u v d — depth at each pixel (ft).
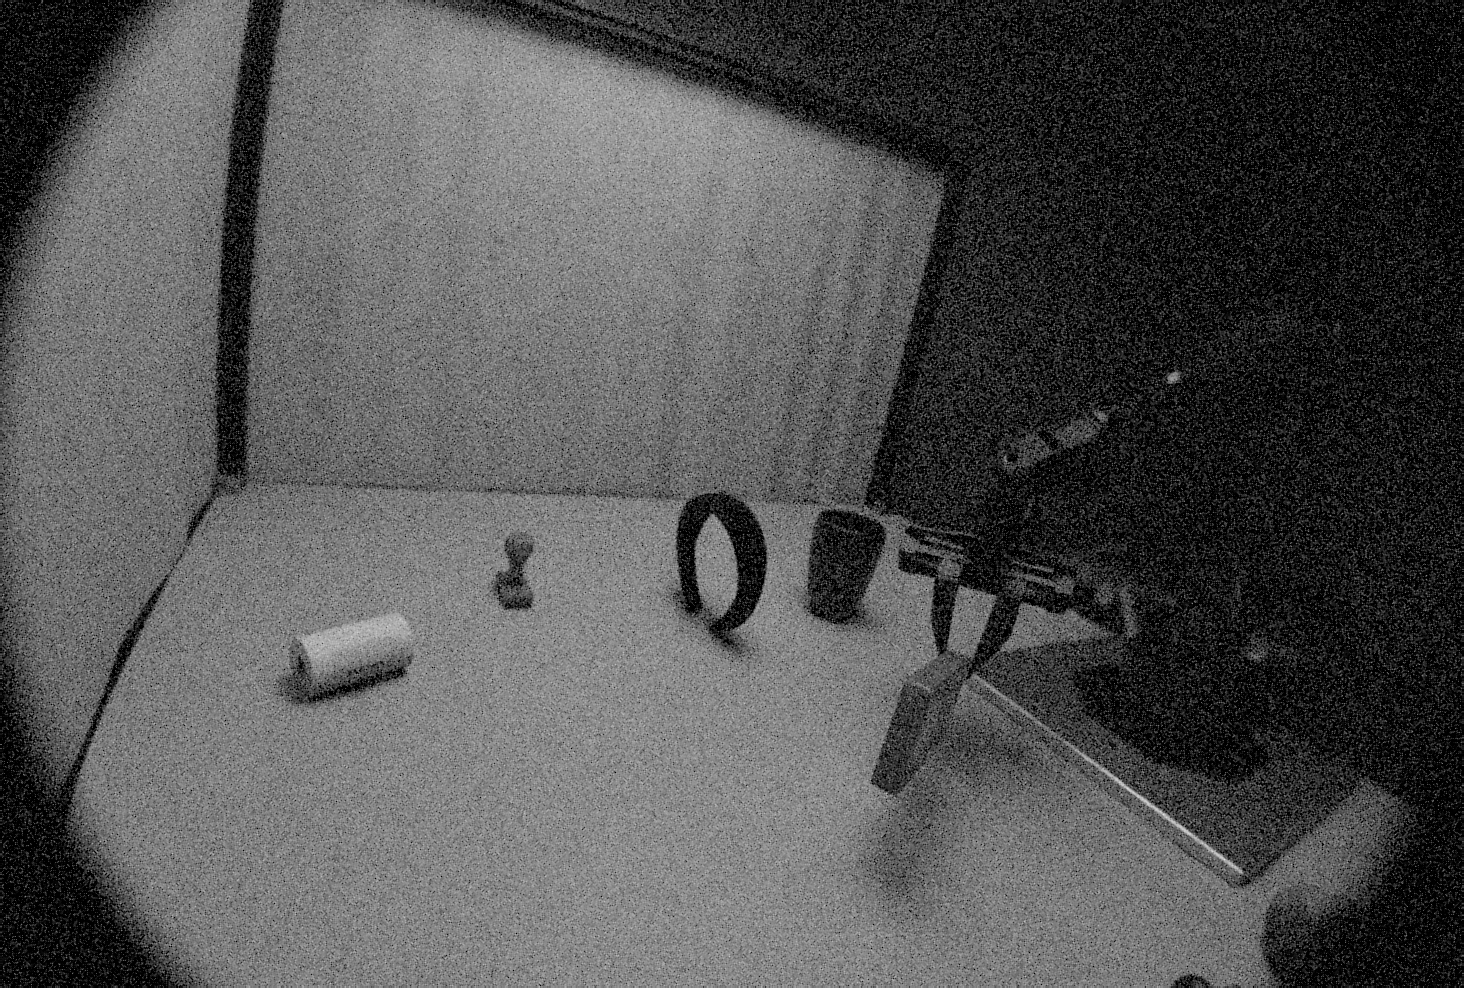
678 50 3.023
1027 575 1.861
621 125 3.136
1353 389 11.548
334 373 2.893
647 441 3.725
